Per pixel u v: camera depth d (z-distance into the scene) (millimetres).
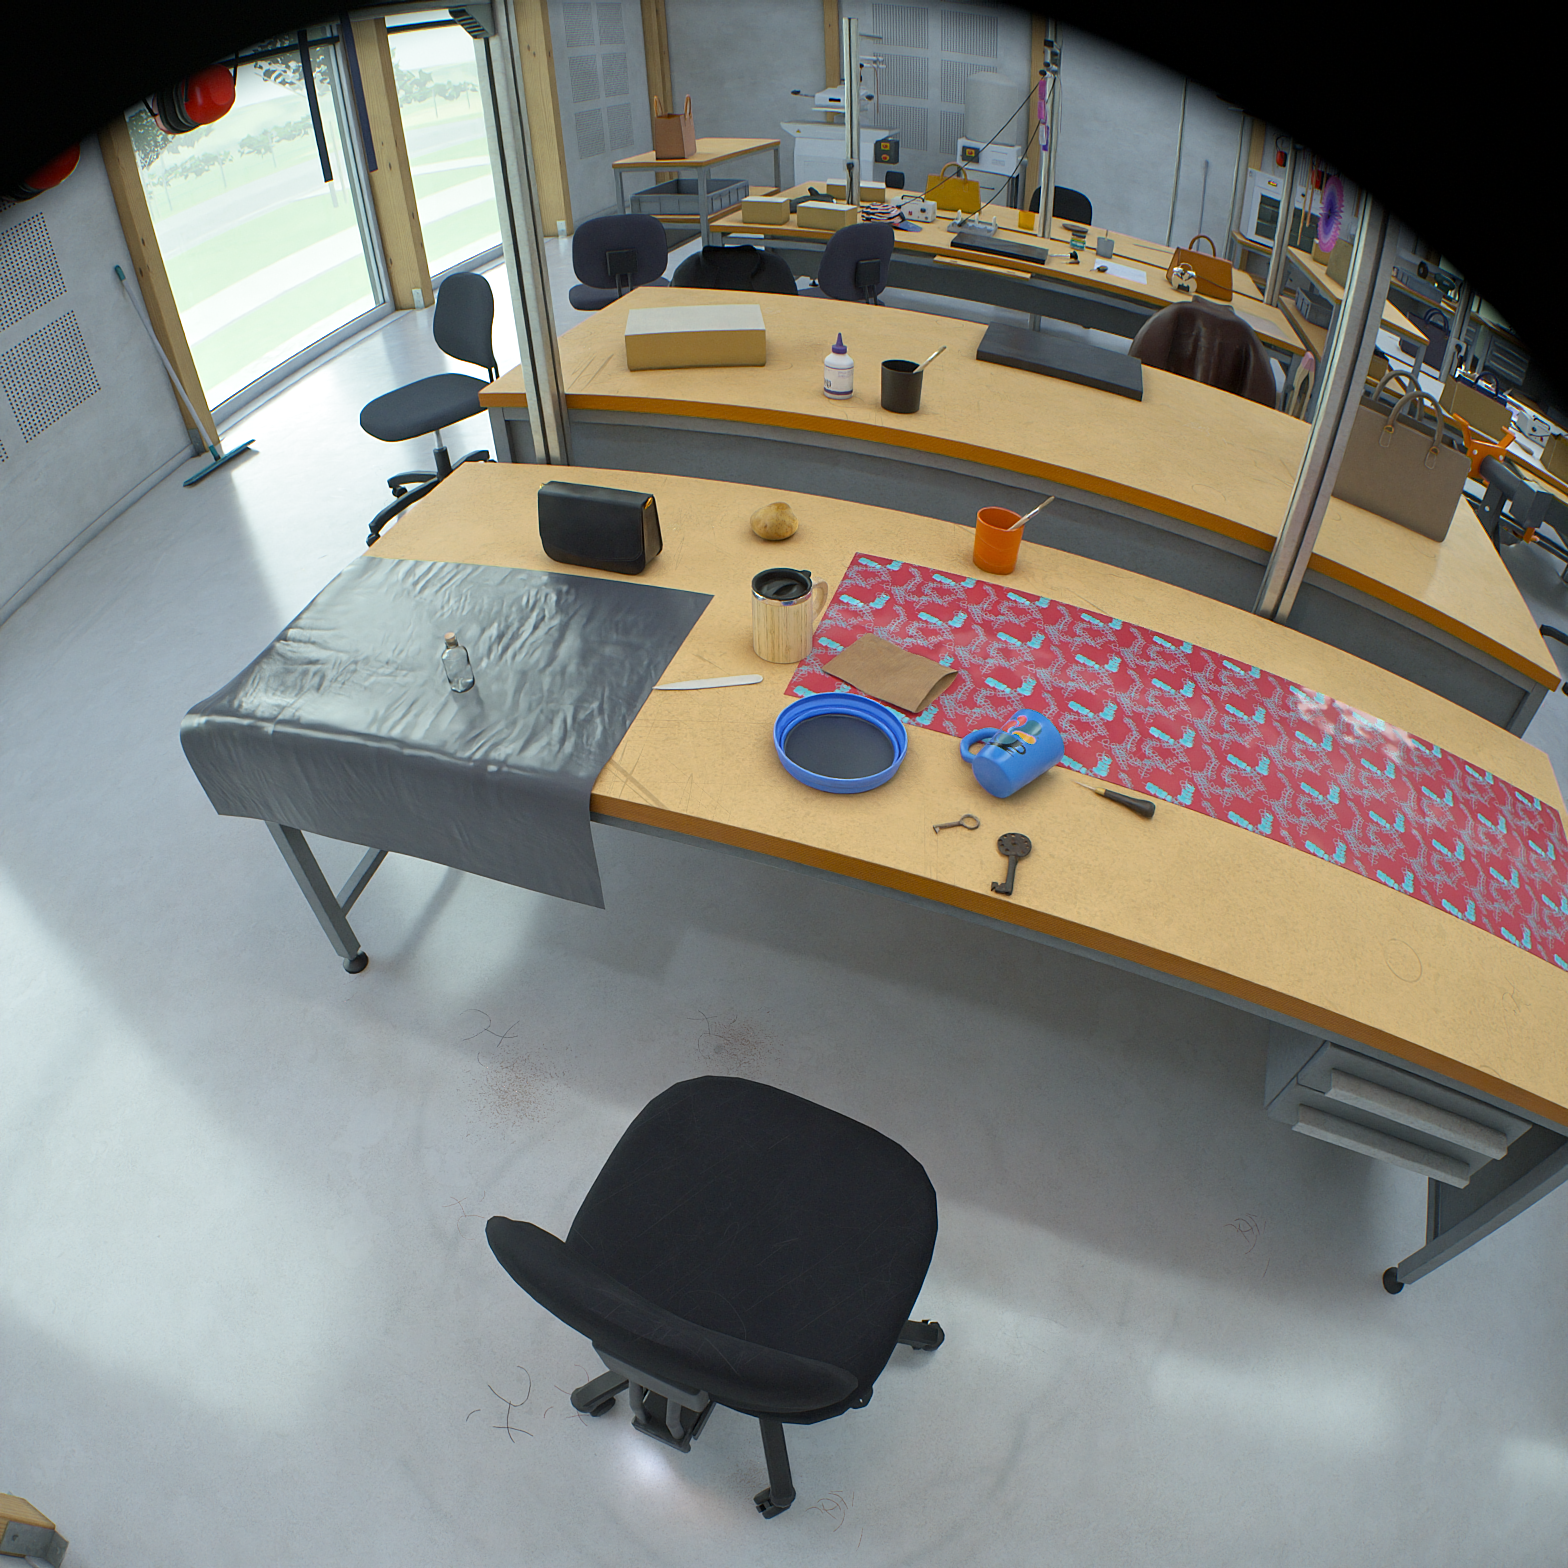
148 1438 1602
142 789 2495
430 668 1460
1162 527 1530
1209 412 1722
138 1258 1792
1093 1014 1958
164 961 2167
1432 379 2712
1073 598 1497
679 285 2422
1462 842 1207
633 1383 1048
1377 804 1246
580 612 1508
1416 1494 1377
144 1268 1780
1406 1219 1667
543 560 1603
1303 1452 1466
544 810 1334
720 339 1704
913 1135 1850
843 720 1339
